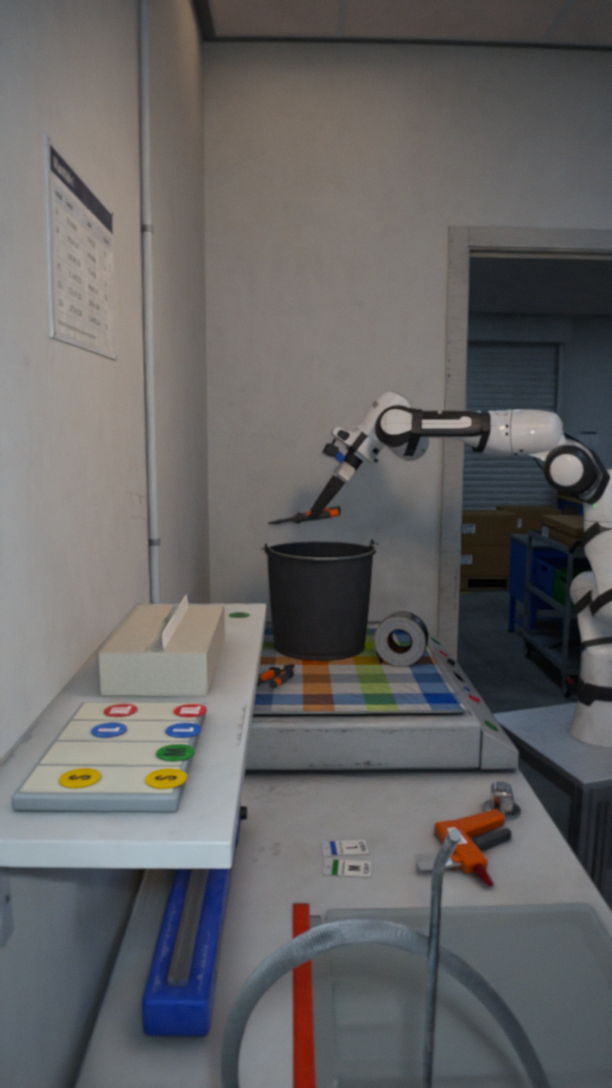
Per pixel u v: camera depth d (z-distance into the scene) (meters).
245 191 2.161
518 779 1.510
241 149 2.143
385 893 1.137
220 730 0.719
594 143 2.155
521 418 1.660
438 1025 0.875
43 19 0.743
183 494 1.772
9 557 0.677
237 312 2.215
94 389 0.970
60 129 0.811
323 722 1.516
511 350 7.624
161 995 0.844
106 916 1.016
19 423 0.701
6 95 0.652
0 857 0.523
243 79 2.112
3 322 0.659
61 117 0.813
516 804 1.397
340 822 1.348
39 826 0.541
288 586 1.852
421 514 2.318
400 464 2.293
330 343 2.233
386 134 2.143
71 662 0.869
